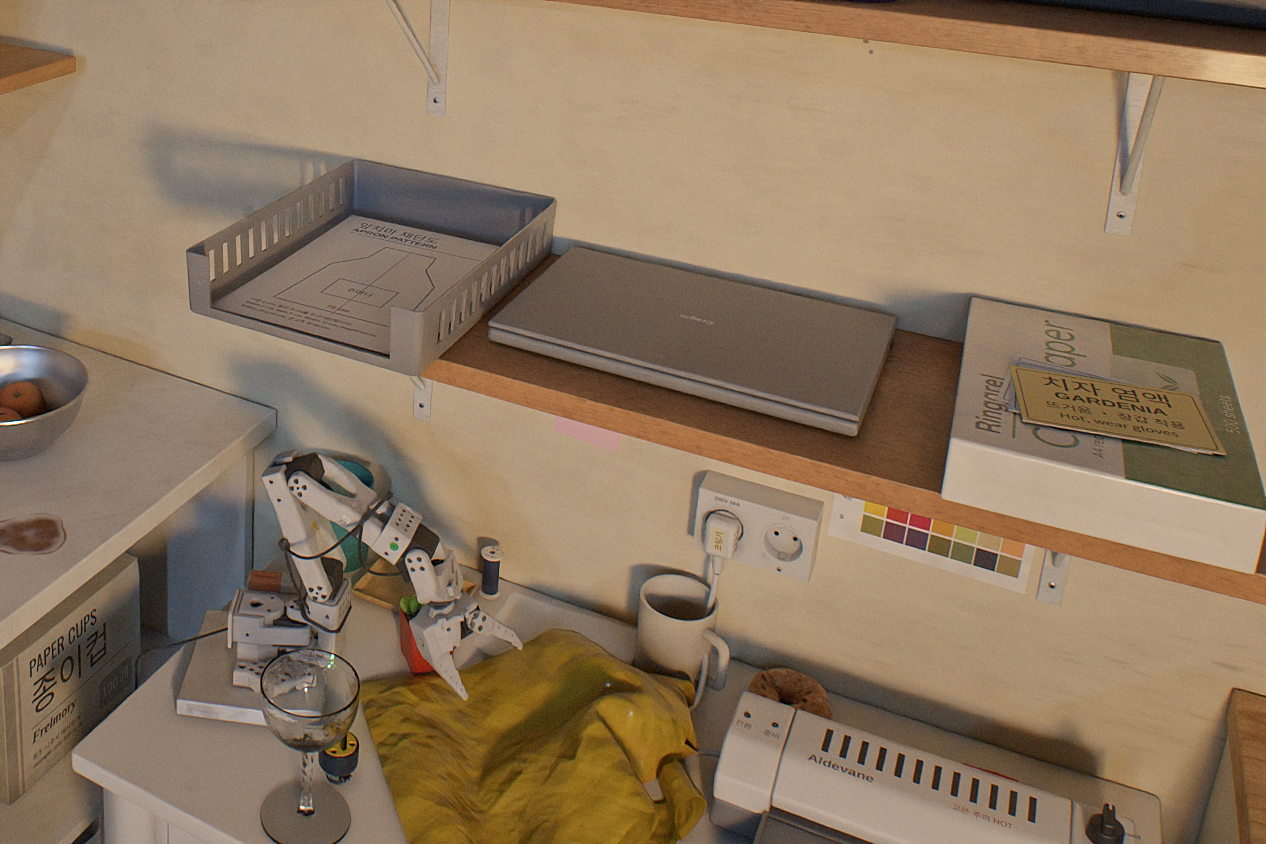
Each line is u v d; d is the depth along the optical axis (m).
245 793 1.178
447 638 1.227
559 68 1.371
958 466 0.918
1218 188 1.052
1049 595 1.171
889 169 1.202
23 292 1.874
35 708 1.500
